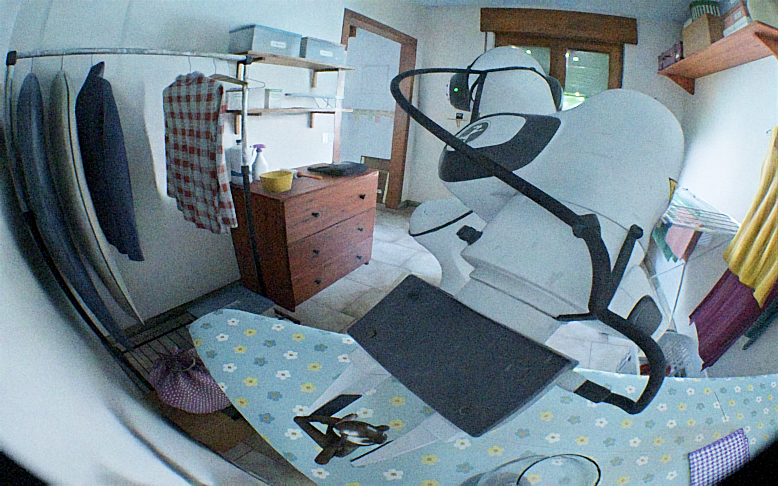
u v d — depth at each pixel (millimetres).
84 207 495
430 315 135
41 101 422
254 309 1267
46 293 429
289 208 1288
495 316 118
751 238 566
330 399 131
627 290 106
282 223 1299
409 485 148
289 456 189
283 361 374
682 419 144
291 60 1355
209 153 870
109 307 959
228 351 375
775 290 371
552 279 107
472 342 113
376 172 1853
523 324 112
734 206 981
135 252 633
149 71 963
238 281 1652
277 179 1294
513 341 104
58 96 427
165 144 1057
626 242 107
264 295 1447
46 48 554
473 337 115
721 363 504
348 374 141
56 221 448
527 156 169
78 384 180
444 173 229
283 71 1571
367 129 3459
